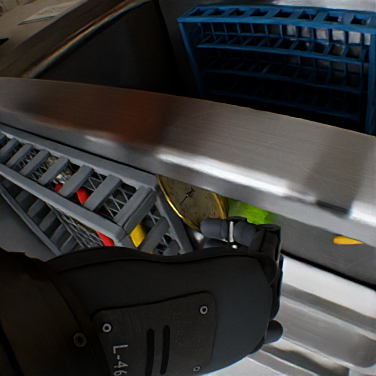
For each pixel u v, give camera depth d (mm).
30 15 966
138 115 334
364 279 344
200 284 105
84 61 905
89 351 70
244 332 114
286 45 820
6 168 552
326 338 422
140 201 417
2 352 57
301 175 233
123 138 316
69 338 69
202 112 310
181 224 503
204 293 103
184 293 101
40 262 88
